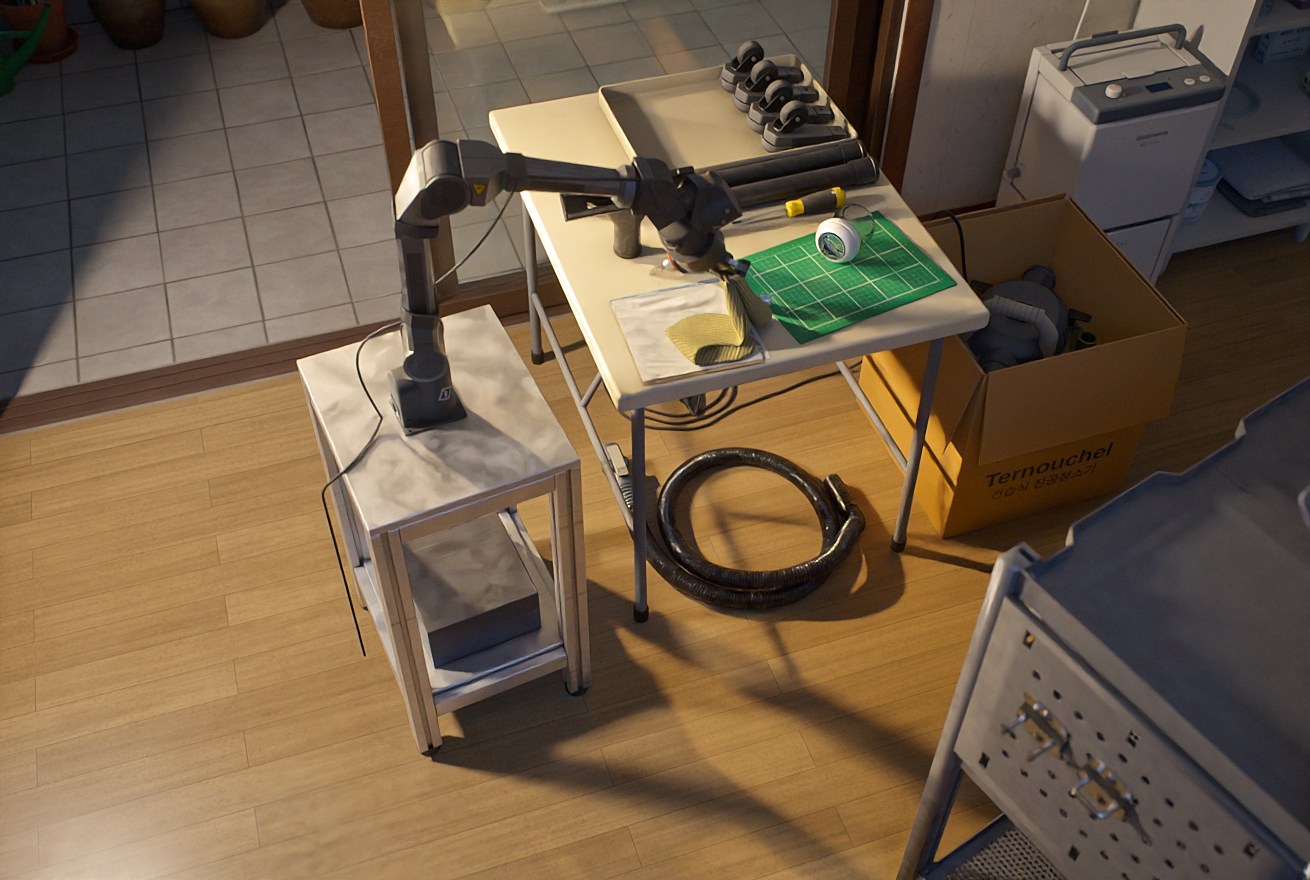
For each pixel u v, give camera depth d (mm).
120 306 3007
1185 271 3141
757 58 2462
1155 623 1404
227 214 3246
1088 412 2369
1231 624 1404
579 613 2142
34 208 3253
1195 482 1535
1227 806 1264
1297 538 1479
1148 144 2683
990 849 1985
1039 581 1434
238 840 2123
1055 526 2595
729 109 2471
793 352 2021
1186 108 2652
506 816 2157
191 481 2647
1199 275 3131
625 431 2757
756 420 2784
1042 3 2823
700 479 2668
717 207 1752
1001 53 2882
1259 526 1491
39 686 2316
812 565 2426
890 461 2708
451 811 2162
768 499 2633
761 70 2404
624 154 2374
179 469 2669
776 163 2296
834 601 2463
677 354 2008
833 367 2898
